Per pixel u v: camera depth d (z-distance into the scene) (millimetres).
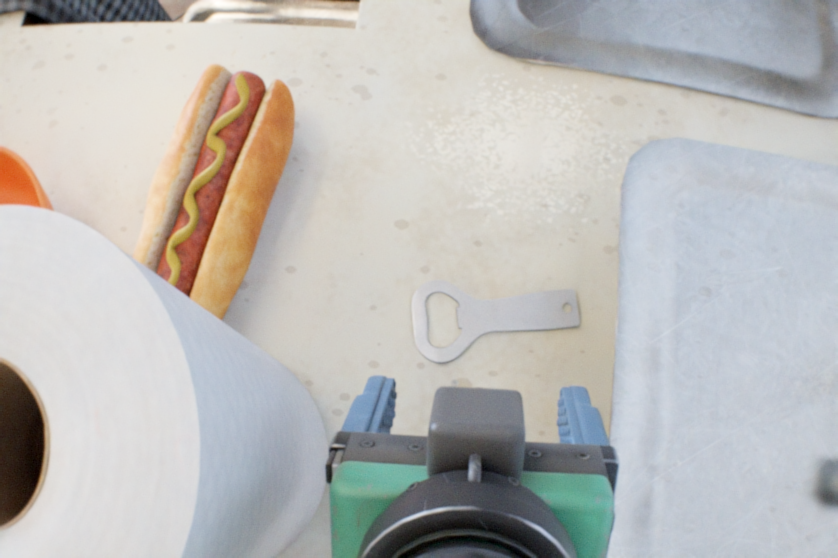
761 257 338
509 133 418
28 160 428
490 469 197
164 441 165
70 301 171
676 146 344
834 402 325
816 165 341
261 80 382
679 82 416
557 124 417
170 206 371
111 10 541
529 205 410
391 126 421
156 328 169
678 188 344
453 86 424
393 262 408
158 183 375
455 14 432
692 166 342
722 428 326
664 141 345
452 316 402
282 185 417
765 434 324
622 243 337
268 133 379
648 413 325
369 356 400
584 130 416
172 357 168
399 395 396
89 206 421
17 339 170
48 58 440
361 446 221
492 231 408
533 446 222
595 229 407
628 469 321
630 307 333
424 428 393
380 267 408
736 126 415
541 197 411
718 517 319
